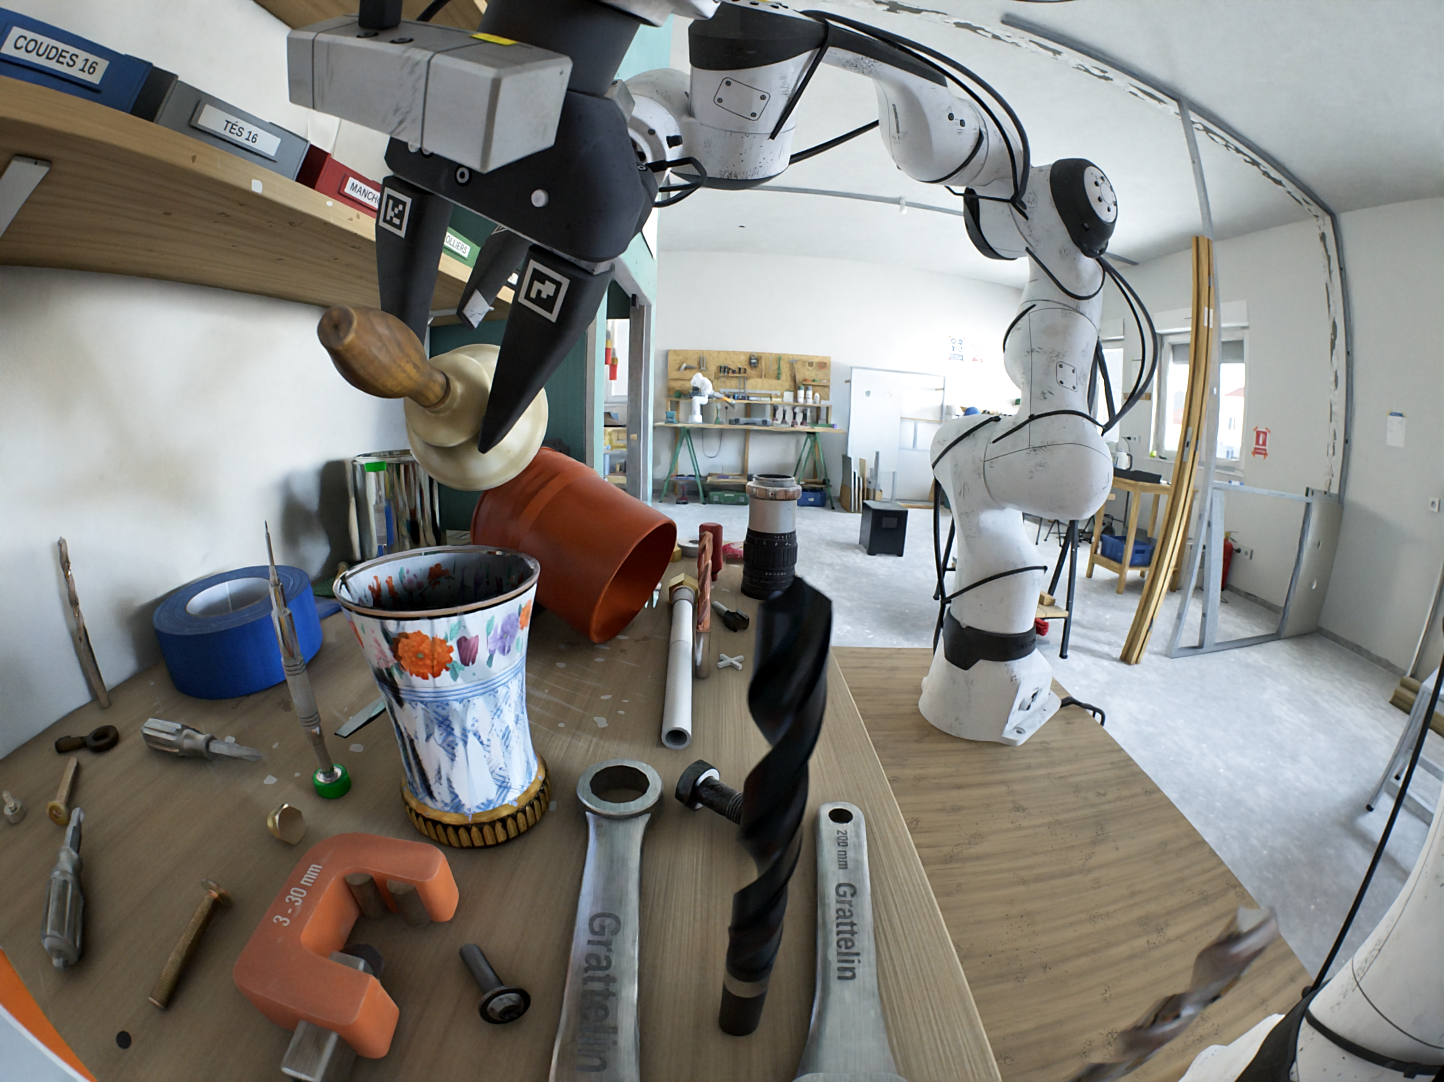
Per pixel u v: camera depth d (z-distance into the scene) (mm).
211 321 293
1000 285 5439
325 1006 71
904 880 170
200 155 120
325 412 483
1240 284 2327
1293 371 1971
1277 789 836
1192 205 2149
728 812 201
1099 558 3039
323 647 332
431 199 152
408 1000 100
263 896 118
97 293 163
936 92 338
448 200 161
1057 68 1456
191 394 286
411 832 179
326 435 489
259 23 192
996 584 524
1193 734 1255
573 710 295
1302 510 2000
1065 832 371
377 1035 76
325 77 72
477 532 366
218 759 182
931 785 474
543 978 123
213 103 118
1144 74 1202
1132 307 472
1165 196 2213
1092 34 1115
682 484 5463
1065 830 374
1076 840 357
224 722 214
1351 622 1489
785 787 81
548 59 75
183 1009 52
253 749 186
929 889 163
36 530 138
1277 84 686
